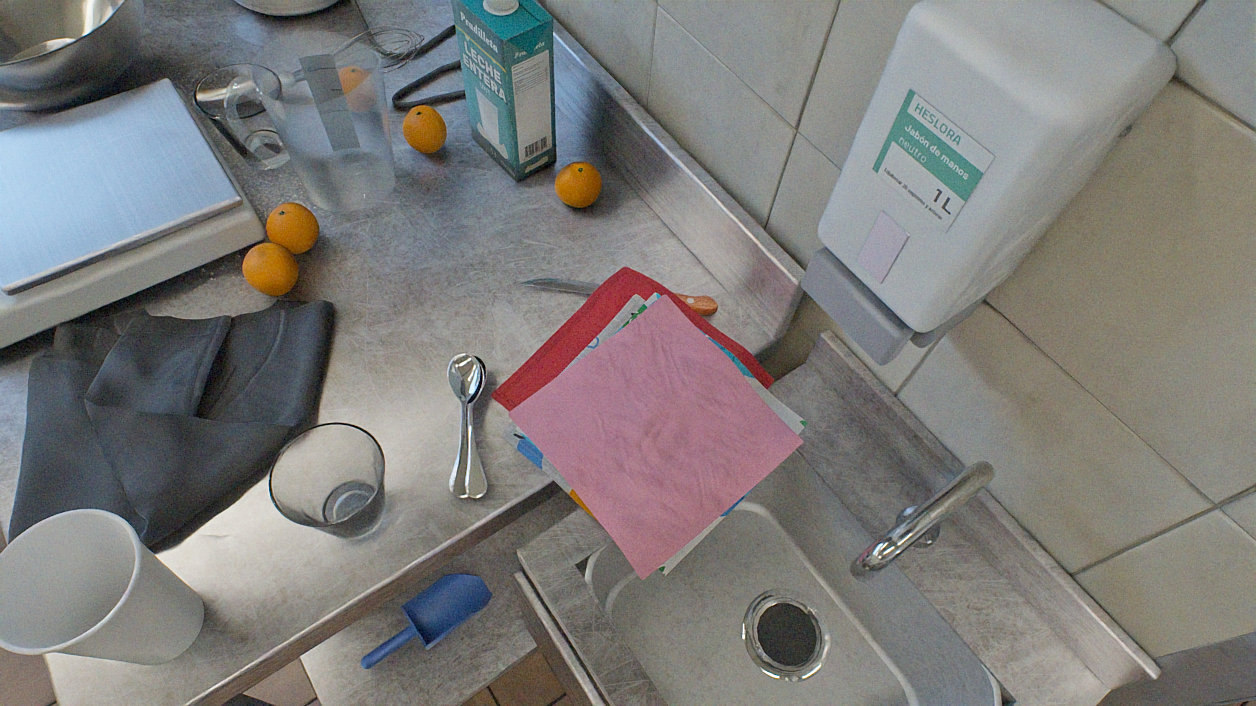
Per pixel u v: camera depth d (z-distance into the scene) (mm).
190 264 754
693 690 741
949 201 426
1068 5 392
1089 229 472
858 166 472
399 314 763
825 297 560
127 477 631
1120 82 364
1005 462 634
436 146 860
